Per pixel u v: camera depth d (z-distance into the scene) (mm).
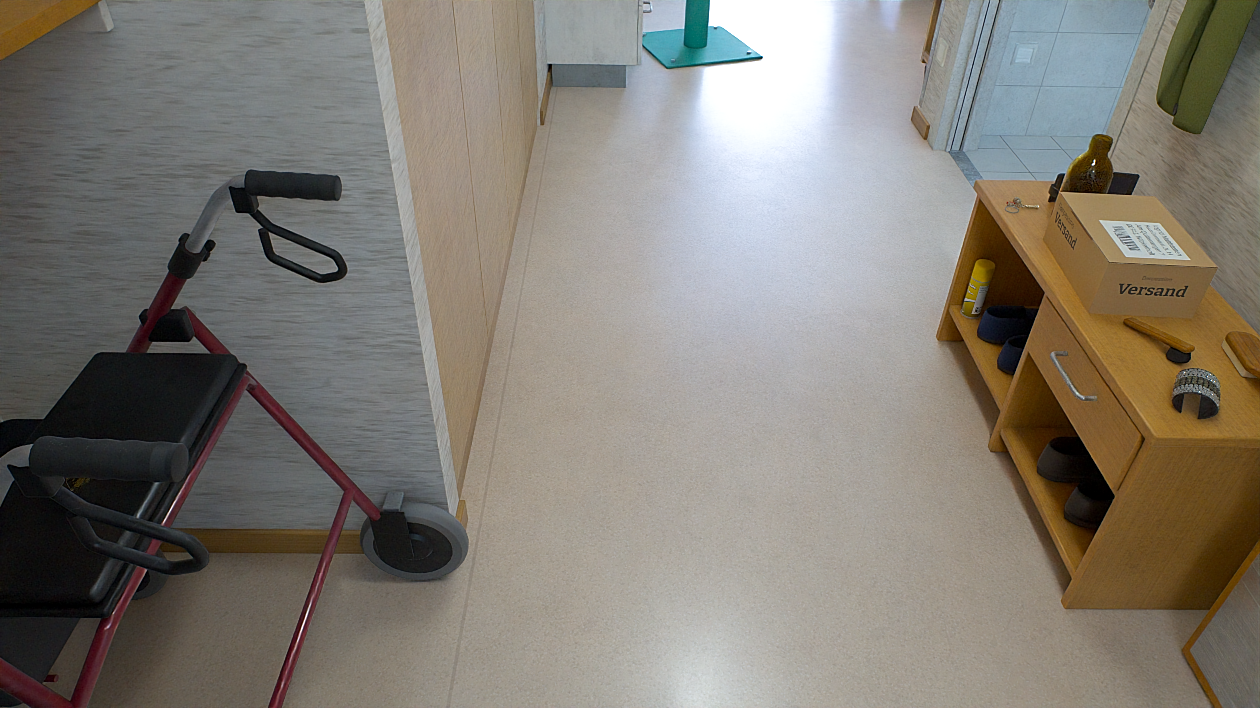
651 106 3537
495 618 1590
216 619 1578
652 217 2799
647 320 2345
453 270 1671
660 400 2084
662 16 4502
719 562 1701
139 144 1186
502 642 1551
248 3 1073
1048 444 1764
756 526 1776
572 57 3612
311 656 1522
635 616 1599
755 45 4163
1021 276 2170
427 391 1462
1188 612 1628
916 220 2815
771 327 2330
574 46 3584
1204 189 1736
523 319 2338
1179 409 1384
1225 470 1401
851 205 2889
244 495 1616
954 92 3112
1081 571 1568
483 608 1607
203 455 1107
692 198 2908
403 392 1463
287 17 1083
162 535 761
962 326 2148
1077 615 1618
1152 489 1428
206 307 1354
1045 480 1787
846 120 3459
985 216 2065
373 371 1434
